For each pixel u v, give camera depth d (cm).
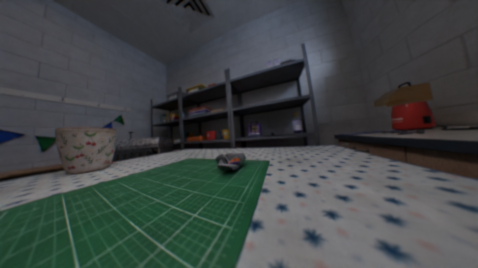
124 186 24.1
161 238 10.5
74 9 114.5
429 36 54.8
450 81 49.8
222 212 14.4
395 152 37.3
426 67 57.8
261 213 14.0
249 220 12.6
